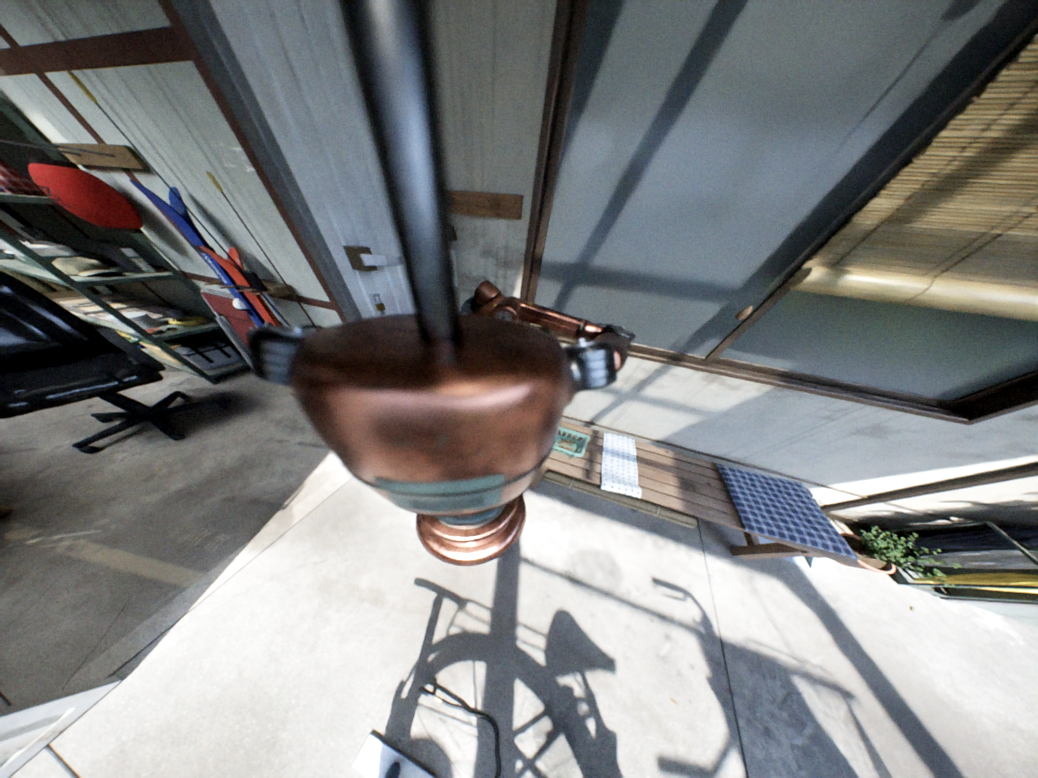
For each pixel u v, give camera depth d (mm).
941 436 848
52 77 838
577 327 707
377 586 953
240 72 489
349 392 210
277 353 323
